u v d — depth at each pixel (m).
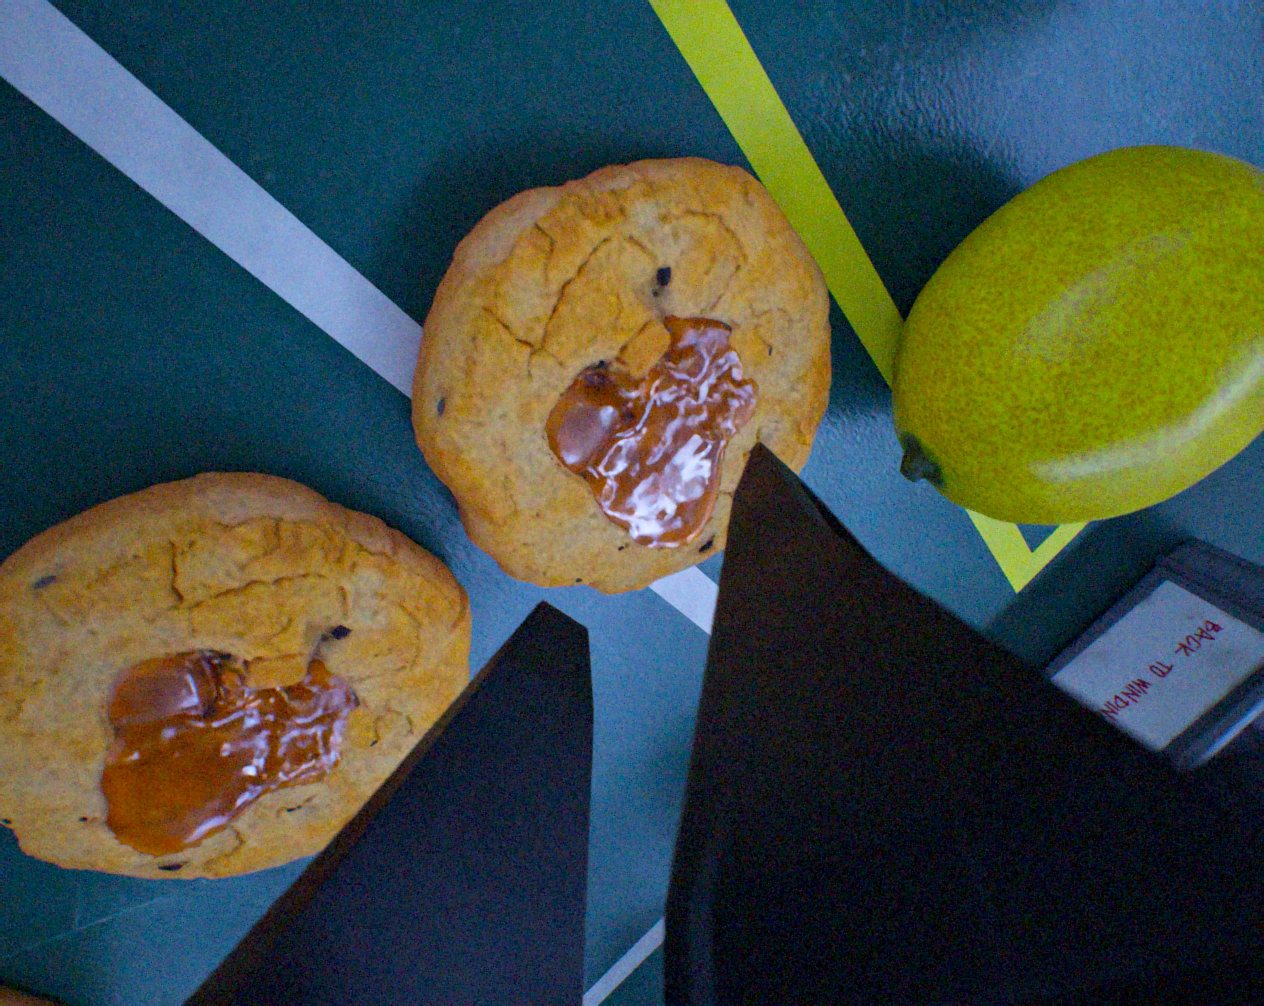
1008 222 0.152
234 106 0.114
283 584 0.131
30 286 0.114
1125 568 0.299
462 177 0.133
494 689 0.107
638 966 0.286
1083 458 0.143
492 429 0.136
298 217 0.125
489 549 0.153
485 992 0.088
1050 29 0.168
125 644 0.125
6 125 0.105
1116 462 0.143
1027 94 0.174
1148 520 0.289
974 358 0.146
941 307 0.155
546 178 0.139
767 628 0.051
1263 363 0.136
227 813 0.149
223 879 0.184
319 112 0.119
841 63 0.152
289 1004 0.074
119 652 0.125
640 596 0.197
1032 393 0.141
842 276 0.176
